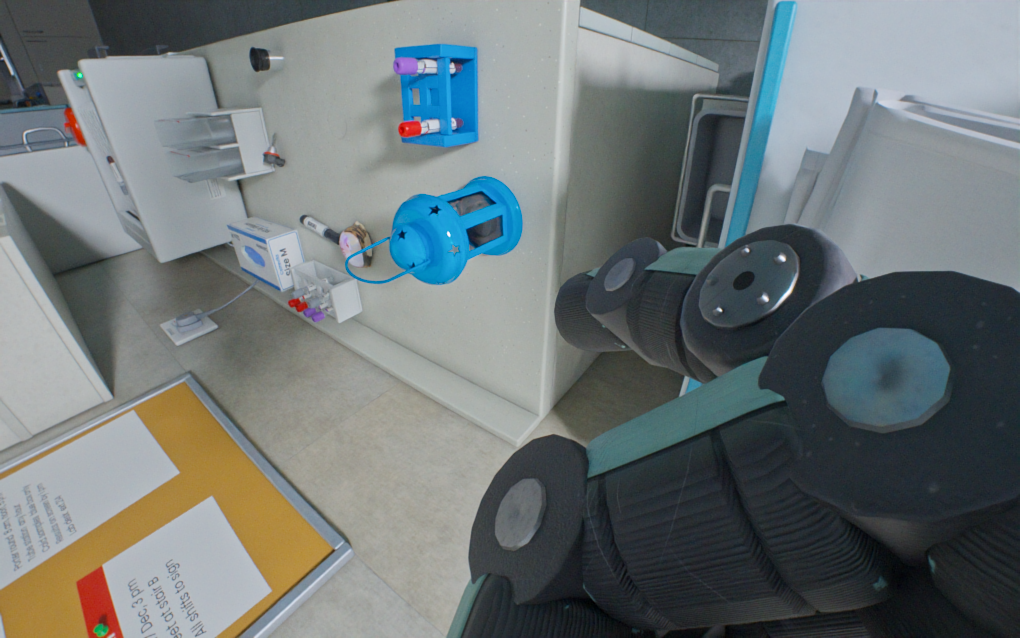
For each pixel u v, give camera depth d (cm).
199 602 34.6
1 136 161.0
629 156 57.8
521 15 36.0
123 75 63.3
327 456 53.4
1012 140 12.6
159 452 49.7
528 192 44.6
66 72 74.1
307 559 39.7
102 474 45.7
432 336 67.0
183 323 75.0
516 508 5.0
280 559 39.4
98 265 105.5
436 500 48.7
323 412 60.6
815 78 21.2
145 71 65.8
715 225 66.6
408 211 39.3
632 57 48.5
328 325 78.7
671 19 99.7
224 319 82.2
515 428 57.6
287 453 53.3
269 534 41.7
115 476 45.7
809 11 19.9
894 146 15.2
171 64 68.8
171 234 78.8
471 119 43.9
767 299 5.2
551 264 47.3
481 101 42.8
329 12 167.8
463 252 39.7
